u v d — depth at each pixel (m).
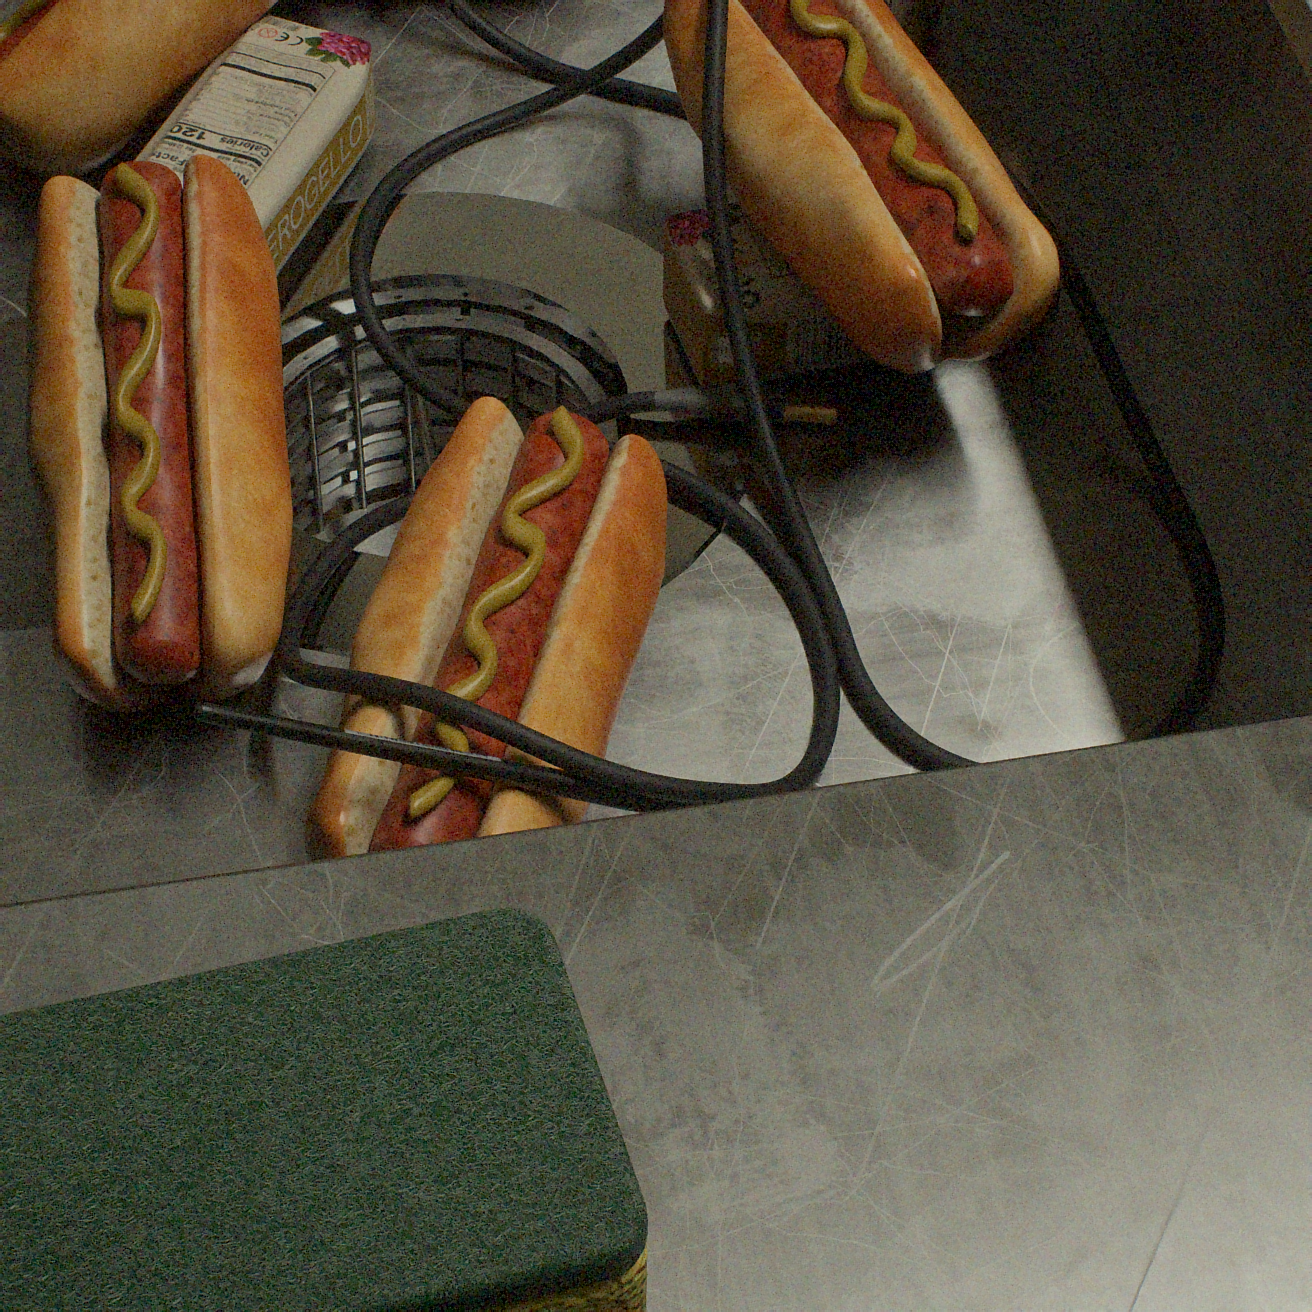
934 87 0.888
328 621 0.872
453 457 0.851
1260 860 0.573
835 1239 0.524
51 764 0.842
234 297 0.860
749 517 0.890
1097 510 0.902
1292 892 0.569
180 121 0.939
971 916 0.565
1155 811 0.580
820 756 0.835
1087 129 1.003
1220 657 0.863
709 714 0.855
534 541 0.828
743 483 0.905
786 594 0.881
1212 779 0.585
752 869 0.571
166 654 0.817
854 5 0.911
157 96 0.956
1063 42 1.030
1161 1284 0.519
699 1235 0.525
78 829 0.829
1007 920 0.565
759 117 0.883
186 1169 0.493
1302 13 0.779
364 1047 0.508
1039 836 0.576
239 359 0.852
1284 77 0.862
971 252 0.845
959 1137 0.537
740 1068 0.545
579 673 0.813
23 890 0.816
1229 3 0.896
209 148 0.932
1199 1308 0.516
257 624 0.824
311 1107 0.501
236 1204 0.490
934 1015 0.552
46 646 0.867
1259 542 0.895
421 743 0.776
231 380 0.848
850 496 0.904
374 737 0.770
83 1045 0.507
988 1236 0.525
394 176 0.975
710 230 0.893
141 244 0.858
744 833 0.576
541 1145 0.497
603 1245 0.486
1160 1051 0.548
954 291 0.847
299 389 0.961
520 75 1.016
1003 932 0.563
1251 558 0.891
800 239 0.872
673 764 0.844
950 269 0.845
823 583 0.876
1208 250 0.948
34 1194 0.490
